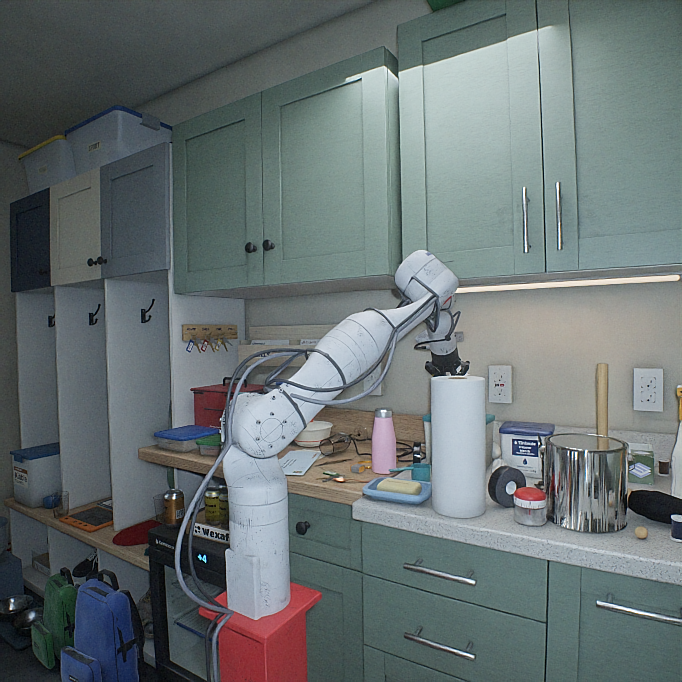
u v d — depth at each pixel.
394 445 1.246
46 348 2.494
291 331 1.878
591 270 1.043
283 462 1.352
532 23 1.069
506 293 1.443
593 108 1.017
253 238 1.479
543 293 1.386
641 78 0.964
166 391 2.168
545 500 0.886
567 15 1.028
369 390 0.702
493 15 1.116
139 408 2.046
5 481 2.731
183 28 1.771
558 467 0.875
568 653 0.823
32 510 2.165
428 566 0.967
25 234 2.272
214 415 1.661
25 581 2.261
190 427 1.637
